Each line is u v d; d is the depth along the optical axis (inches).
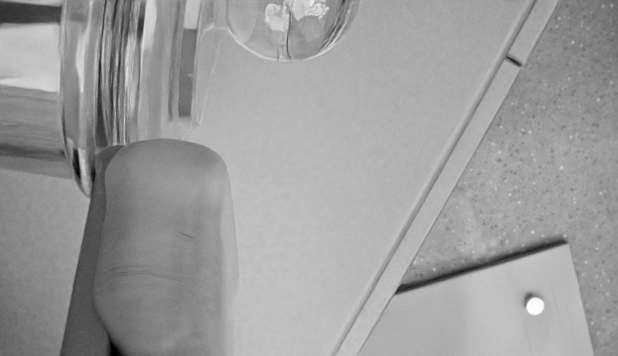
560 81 40.38
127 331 3.12
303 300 9.24
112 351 3.18
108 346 3.13
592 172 40.98
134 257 3.44
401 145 9.02
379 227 9.13
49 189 9.07
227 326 3.40
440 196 9.47
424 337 41.52
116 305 3.23
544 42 40.13
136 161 3.93
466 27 8.85
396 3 8.82
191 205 3.77
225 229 3.95
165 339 3.12
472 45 8.87
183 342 3.12
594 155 40.86
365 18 8.84
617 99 40.49
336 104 8.96
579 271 41.65
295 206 9.10
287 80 8.92
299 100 8.95
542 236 41.40
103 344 3.12
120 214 3.67
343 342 9.70
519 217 41.27
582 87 40.42
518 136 40.74
